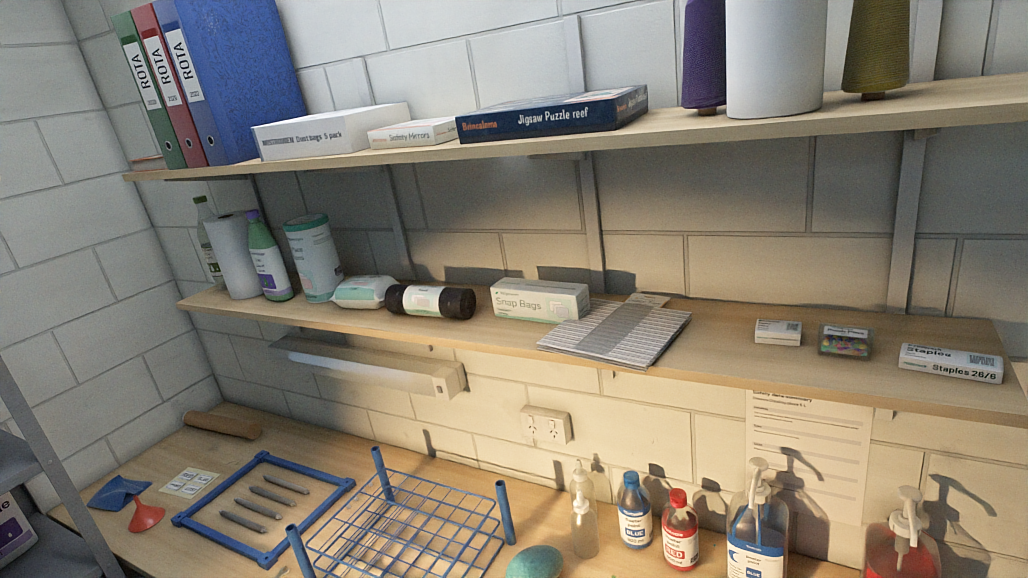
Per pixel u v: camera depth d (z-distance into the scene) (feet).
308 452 5.861
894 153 2.713
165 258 6.472
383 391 5.480
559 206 3.718
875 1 2.115
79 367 5.790
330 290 4.420
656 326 3.129
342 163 3.325
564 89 3.381
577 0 3.139
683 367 2.789
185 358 6.741
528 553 3.882
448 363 4.787
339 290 4.150
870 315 2.978
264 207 5.229
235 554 4.683
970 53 2.437
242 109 3.927
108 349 6.013
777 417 3.561
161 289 6.453
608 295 3.730
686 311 3.344
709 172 3.166
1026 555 3.166
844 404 3.320
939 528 3.346
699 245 3.364
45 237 5.477
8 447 4.572
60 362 5.644
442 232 4.300
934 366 2.426
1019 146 2.482
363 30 3.910
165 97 3.913
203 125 3.838
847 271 3.025
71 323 5.706
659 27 2.992
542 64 3.385
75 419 5.785
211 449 6.190
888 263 2.915
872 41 2.158
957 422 3.062
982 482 3.124
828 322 2.977
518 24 3.358
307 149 3.533
